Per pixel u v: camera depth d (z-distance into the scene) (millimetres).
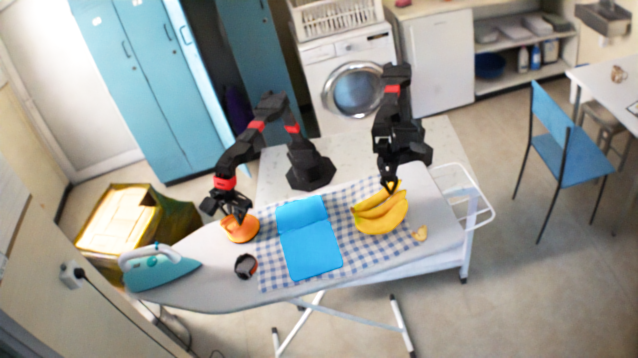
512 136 2576
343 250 1136
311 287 1067
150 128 2580
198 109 2574
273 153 1807
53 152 3097
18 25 2288
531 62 2918
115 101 2384
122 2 1981
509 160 2416
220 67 2919
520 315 1642
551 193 2126
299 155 1571
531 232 1974
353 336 1804
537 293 1697
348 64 2421
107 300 1237
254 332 1926
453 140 1609
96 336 1077
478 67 3104
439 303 1825
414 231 1122
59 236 1070
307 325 1903
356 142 1736
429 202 1196
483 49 2620
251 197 2703
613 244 1727
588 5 2188
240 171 2940
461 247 1789
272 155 1797
